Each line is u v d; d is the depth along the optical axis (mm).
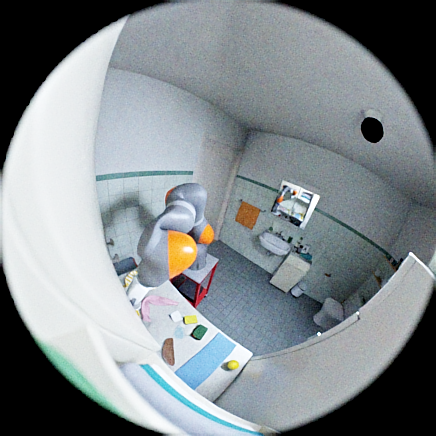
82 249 55
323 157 1360
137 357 113
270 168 1936
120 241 1103
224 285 1916
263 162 1981
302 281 1892
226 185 2413
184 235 353
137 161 932
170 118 938
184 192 604
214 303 1582
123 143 746
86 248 66
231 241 2817
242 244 2648
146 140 894
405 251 468
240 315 1470
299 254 1714
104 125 538
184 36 177
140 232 1287
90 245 85
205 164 1741
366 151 643
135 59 273
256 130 1860
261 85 585
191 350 461
